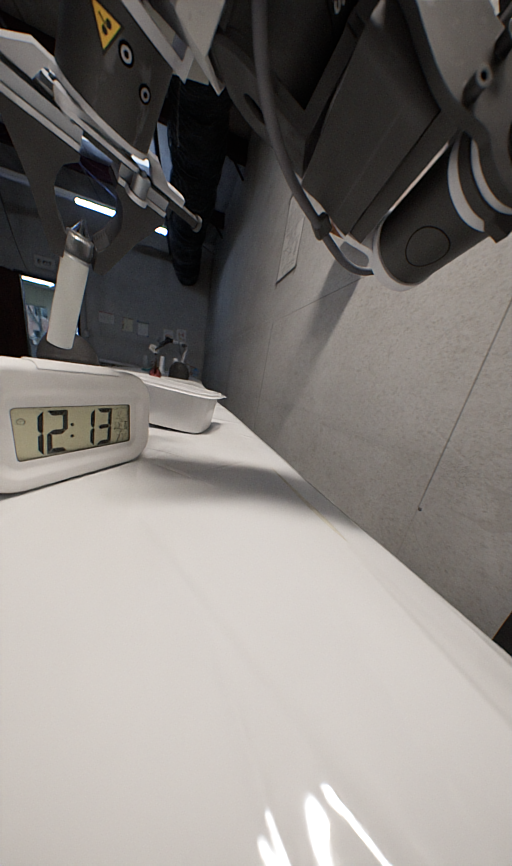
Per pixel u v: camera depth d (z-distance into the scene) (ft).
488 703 0.261
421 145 0.394
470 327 1.475
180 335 17.464
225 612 0.337
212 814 0.181
